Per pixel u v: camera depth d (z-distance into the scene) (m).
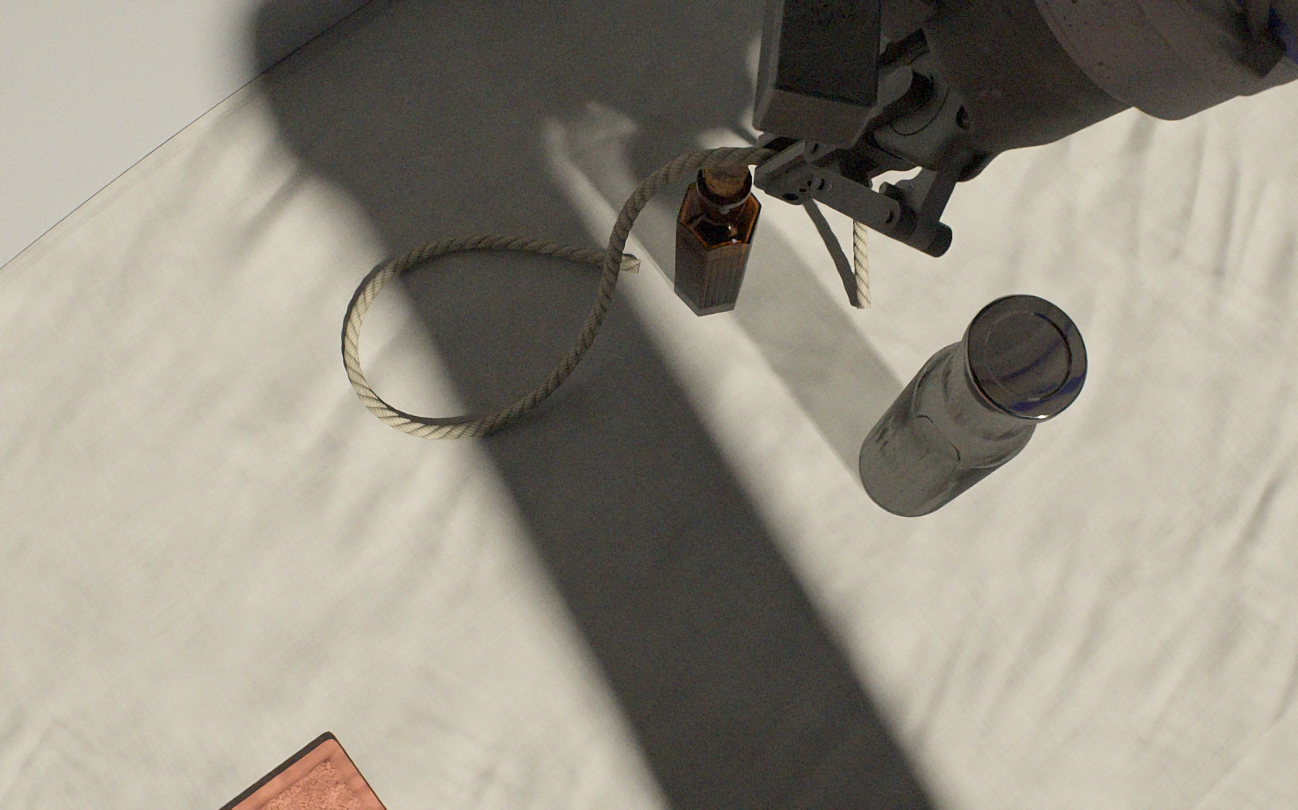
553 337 0.586
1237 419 0.579
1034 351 0.384
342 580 0.552
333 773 0.523
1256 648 0.546
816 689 0.541
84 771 0.522
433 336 0.585
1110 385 0.583
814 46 0.292
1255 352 0.589
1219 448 0.575
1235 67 0.262
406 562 0.555
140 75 0.554
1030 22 0.296
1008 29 0.303
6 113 0.502
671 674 0.542
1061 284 0.597
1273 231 0.609
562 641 0.546
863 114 0.294
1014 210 0.608
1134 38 0.269
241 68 0.609
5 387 0.575
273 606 0.547
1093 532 0.562
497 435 0.572
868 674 0.543
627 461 0.569
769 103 0.296
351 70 0.626
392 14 0.637
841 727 0.536
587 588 0.553
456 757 0.530
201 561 0.553
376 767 0.528
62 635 0.540
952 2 0.316
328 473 0.566
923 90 0.356
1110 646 0.547
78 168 0.577
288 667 0.540
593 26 0.635
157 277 0.592
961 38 0.317
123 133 0.581
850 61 0.292
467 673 0.541
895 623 0.550
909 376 0.583
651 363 0.583
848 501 0.565
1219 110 0.630
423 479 0.566
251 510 0.560
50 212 0.588
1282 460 0.573
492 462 0.568
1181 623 0.550
